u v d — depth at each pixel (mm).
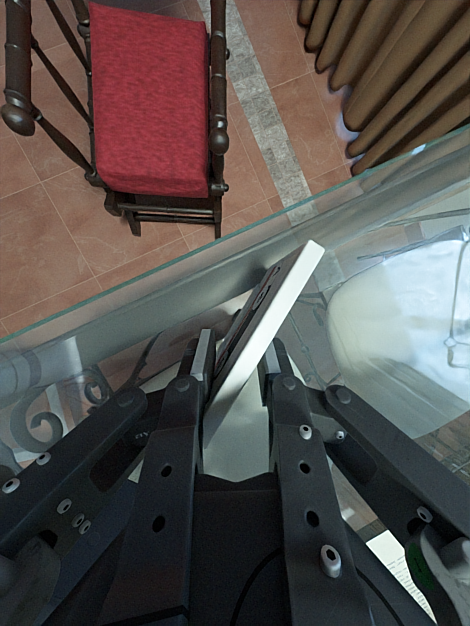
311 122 871
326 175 898
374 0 603
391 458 54
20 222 773
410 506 52
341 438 72
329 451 75
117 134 476
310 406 74
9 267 781
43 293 803
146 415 70
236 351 94
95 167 534
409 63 616
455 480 50
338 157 897
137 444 73
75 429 60
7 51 318
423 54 596
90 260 813
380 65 667
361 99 759
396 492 54
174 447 52
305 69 851
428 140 618
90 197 795
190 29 476
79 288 817
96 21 453
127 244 824
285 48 835
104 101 468
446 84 525
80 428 61
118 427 61
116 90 469
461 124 605
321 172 894
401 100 633
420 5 535
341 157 899
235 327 131
